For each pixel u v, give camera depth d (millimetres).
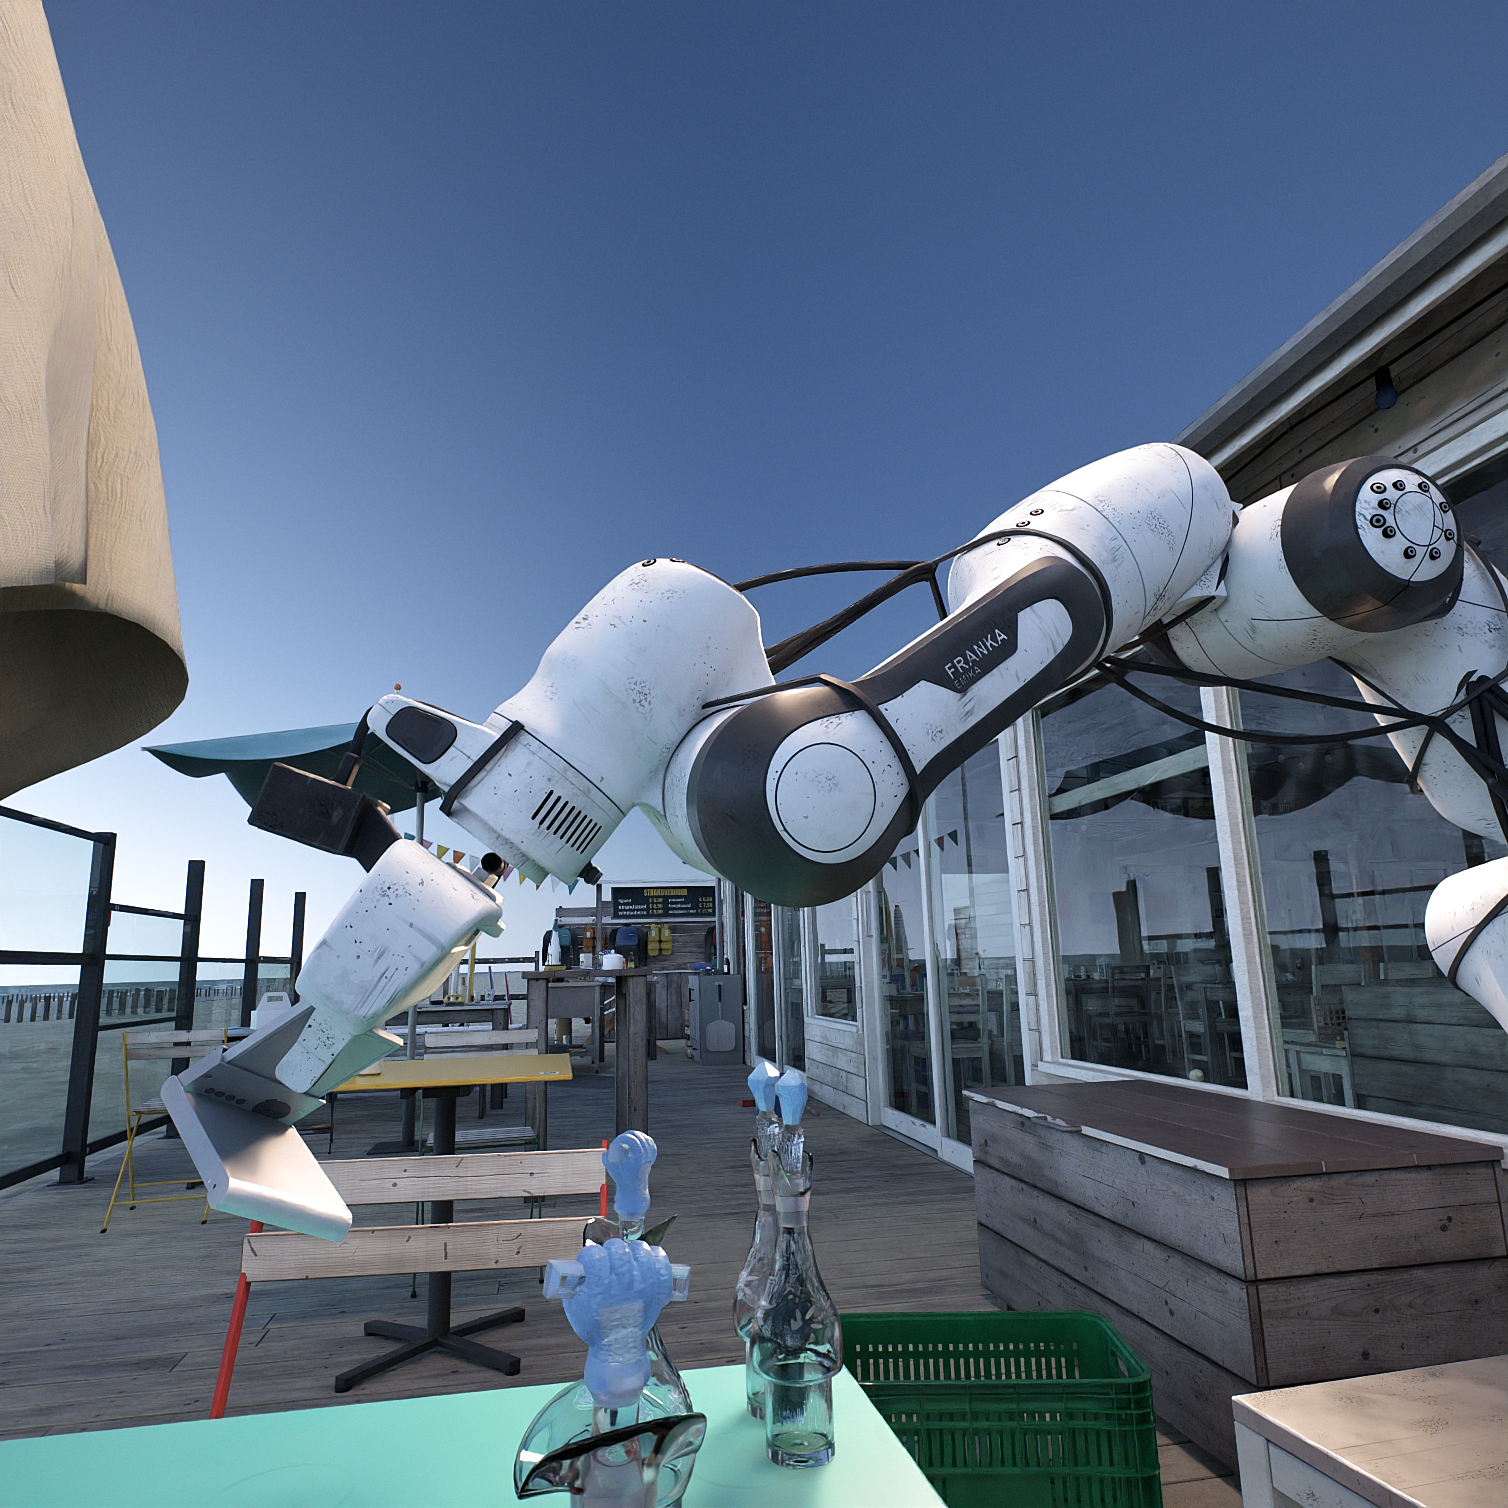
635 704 510
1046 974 4148
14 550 875
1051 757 8689
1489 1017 4302
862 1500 517
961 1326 2061
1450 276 1860
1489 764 634
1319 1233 1949
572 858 511
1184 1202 2091
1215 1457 1985
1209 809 8862
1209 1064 7849
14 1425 2394
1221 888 13175
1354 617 591
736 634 540
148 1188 5087
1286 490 627
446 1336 2768
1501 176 1658
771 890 463
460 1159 1225
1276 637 636
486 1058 3216
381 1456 580
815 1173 4983
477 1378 2591
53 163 1036
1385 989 4842
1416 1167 2014
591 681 508
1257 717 7894
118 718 1324
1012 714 512
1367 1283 1946
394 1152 5888
